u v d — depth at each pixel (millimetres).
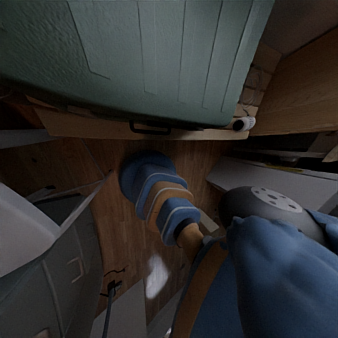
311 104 604
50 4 143
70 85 158
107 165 825
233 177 1201
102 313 1298
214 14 221
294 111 642
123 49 172
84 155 741
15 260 252
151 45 184
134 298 1354
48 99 195
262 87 664
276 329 68
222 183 1257
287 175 924
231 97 307
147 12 175
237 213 130
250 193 135
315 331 64
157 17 182
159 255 1548
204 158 1345
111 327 1232
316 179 834
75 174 755
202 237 376
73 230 568
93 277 814
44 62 147
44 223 256
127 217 1074
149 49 184
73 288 586
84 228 680
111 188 899
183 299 225
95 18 155
